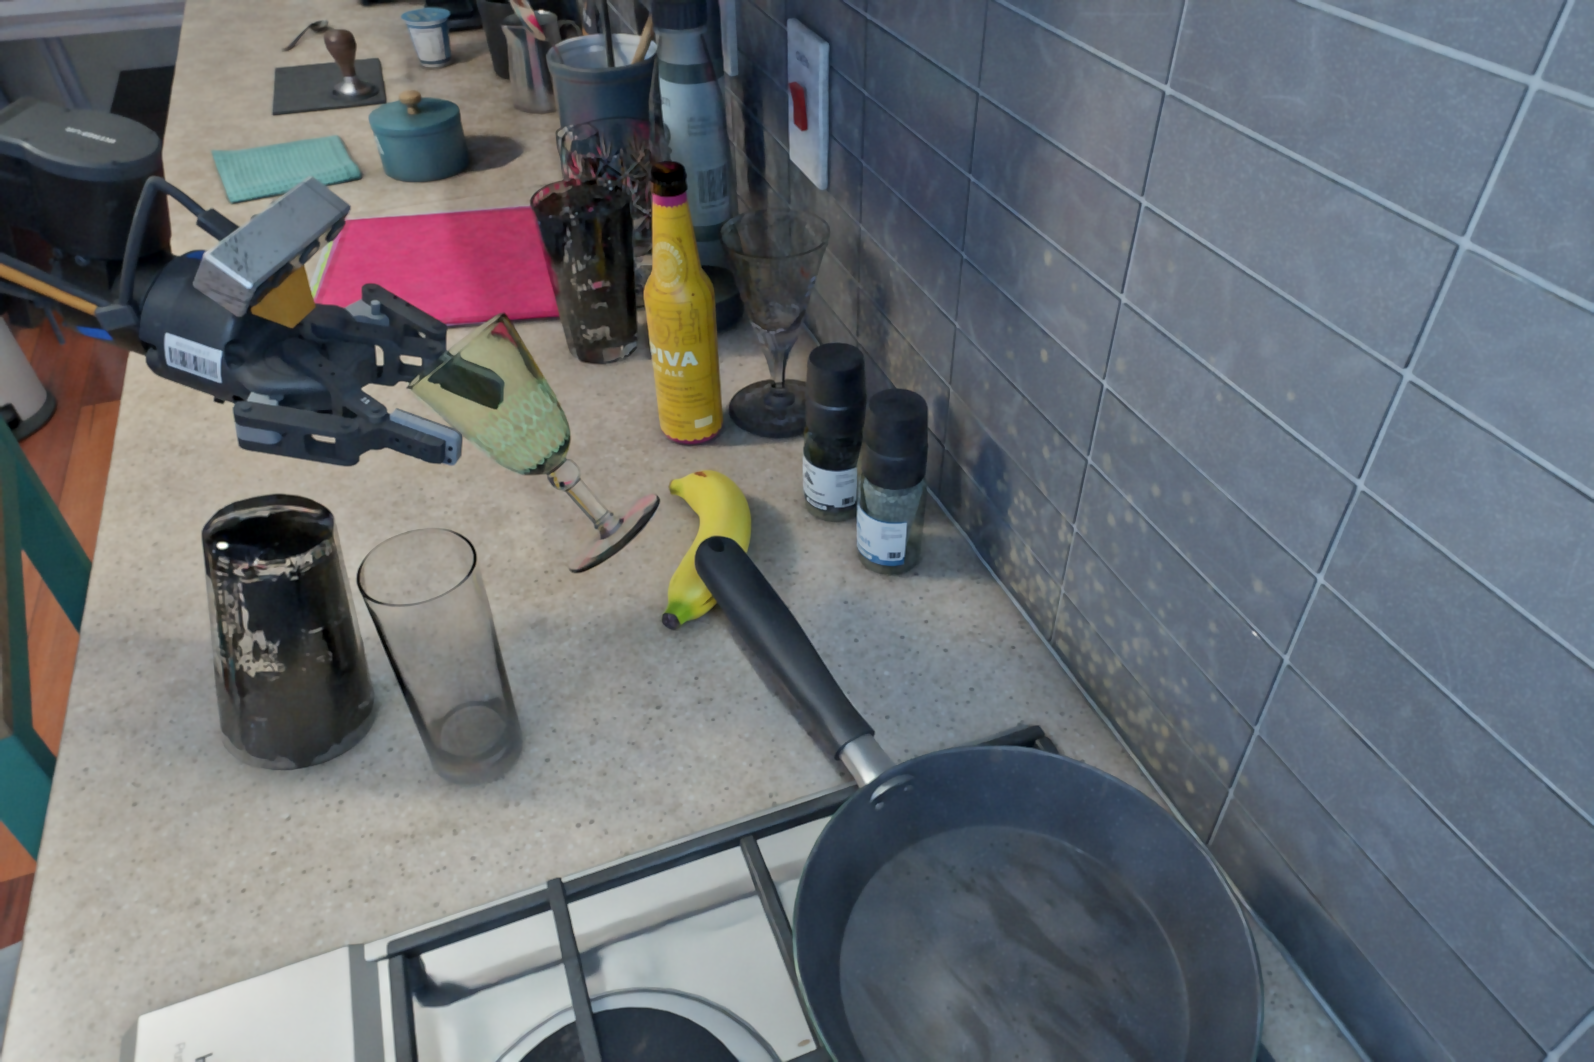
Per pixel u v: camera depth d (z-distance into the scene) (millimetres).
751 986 542
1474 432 378
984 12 609
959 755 544
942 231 722
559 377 982
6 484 941
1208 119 462
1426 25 359
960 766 546
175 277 564
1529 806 396
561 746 663
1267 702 522
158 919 581
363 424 565
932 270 751
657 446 899
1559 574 362
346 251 1155
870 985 493
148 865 605
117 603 764
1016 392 678
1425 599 416
